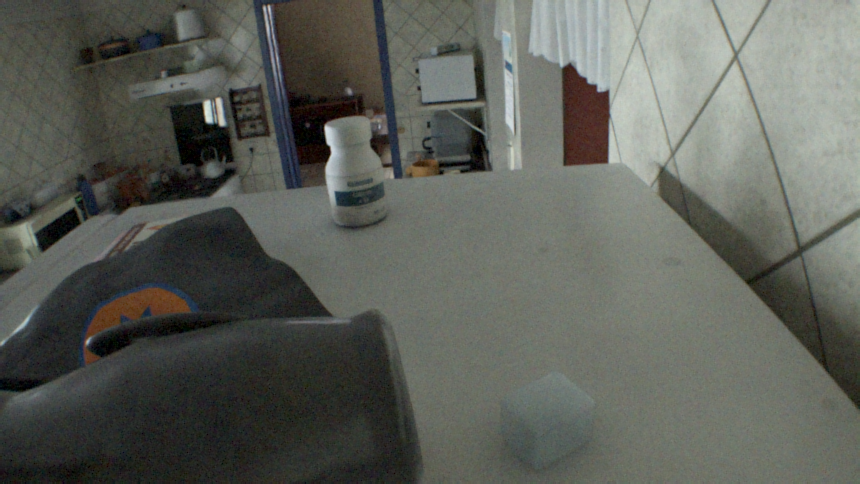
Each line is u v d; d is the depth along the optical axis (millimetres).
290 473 146
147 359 160
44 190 2831
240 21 3557
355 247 424
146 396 148
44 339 280
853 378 251
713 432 210
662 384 243
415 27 3572
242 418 146
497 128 2950
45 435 145
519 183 525
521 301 328
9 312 374
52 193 2908
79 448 141
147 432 142
